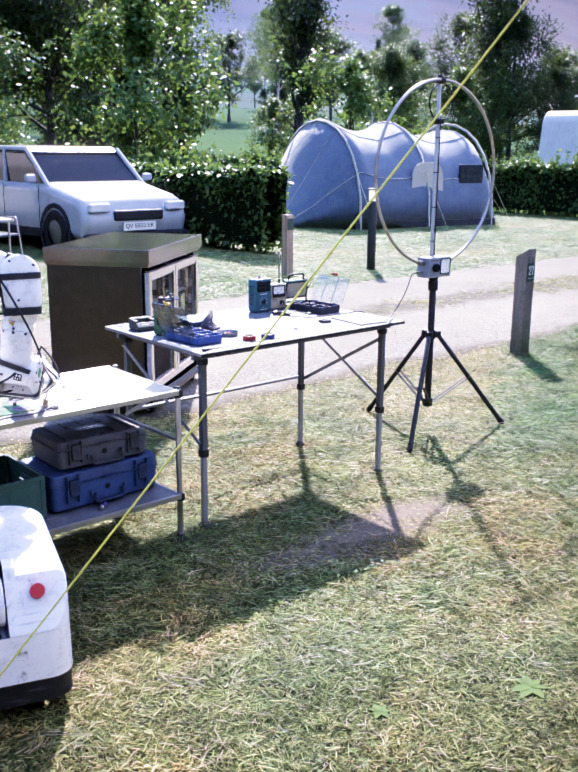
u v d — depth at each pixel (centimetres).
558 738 234.5
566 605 303.3
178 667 263.5
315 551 341.9
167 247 516.2
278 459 441.9
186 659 269.3
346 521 370.4
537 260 1262.8
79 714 241.5
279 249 1368.9
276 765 222.7
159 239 544.9
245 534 354.9
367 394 564.0
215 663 266.3
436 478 416.1
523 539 352.9
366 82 2604.9
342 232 1650.7
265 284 421.9
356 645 275.8
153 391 331.2
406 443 465.4
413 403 544.8
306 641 279.8
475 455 449.4
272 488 396.3
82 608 296.8
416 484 411.6
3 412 302.2
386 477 420.9
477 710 243.7
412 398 554.4
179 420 338.2
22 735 232.9
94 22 2171.7
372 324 397.1
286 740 232.8
